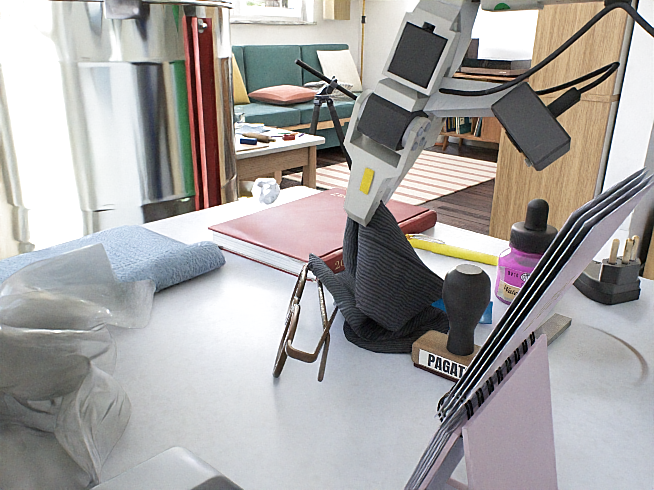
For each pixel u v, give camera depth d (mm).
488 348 164
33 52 1098
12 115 1152
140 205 1244
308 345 407
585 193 2137
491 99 323
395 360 390
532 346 225
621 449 310
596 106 2034
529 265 452
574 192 2164
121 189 1217
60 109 1136
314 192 786
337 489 280
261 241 546
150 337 414
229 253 570
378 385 362
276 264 536
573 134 2113
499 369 204
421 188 3700
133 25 1125
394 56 319
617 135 2065
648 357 398
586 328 435
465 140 5170
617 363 390
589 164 2100
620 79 2024
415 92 327
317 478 287
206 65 1258
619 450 309
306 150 2496
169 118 1225
